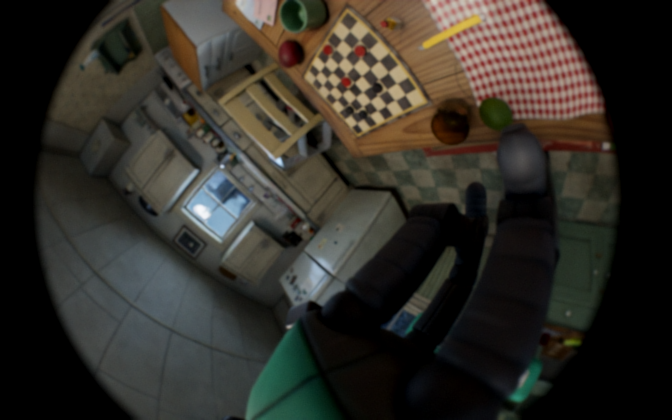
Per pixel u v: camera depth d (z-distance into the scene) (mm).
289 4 197
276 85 655
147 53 681
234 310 1716
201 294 1464
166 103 1363
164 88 1288
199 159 1829
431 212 55
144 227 1352
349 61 320
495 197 915
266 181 1778
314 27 251
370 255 1718
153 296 816
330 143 1514
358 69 327
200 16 461
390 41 225
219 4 487
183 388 346
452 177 1152
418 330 59
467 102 223
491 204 987
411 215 63
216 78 1136
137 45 476
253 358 1120
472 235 62
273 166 1859
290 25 248
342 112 493
